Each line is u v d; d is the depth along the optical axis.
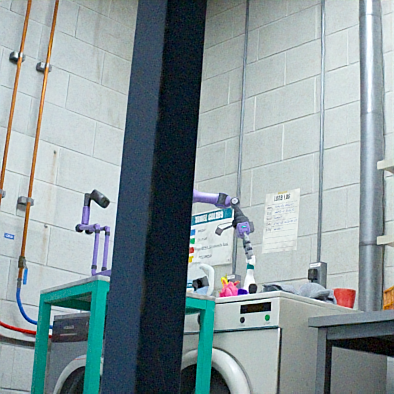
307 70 4.187
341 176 3.864
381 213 3.577
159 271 0.569
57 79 4.228
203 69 4.803
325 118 4.022
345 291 3.299
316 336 2.999
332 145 3.949
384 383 3.250
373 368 3.213
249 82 4.486
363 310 3.453
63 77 4.256
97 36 4.456
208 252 4.391
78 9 4.397
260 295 2.961
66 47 4.298
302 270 3.902
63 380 3.641
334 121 3.975
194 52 0.627
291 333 2.907
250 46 4.550
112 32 4.535
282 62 4.335
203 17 0.640
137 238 0.575
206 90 4.737
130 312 0.561
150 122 0.596
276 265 4.030
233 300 3.053
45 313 3.082
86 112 4.327
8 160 3.952
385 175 3.676
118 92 4.504
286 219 4.052
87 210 3.479
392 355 3.165
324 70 4.101
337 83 4.016
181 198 0.594
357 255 3.687
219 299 3.108
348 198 3.803
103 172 4.344
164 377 0.557
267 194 4.187
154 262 0.567
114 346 0.565
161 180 0.583
